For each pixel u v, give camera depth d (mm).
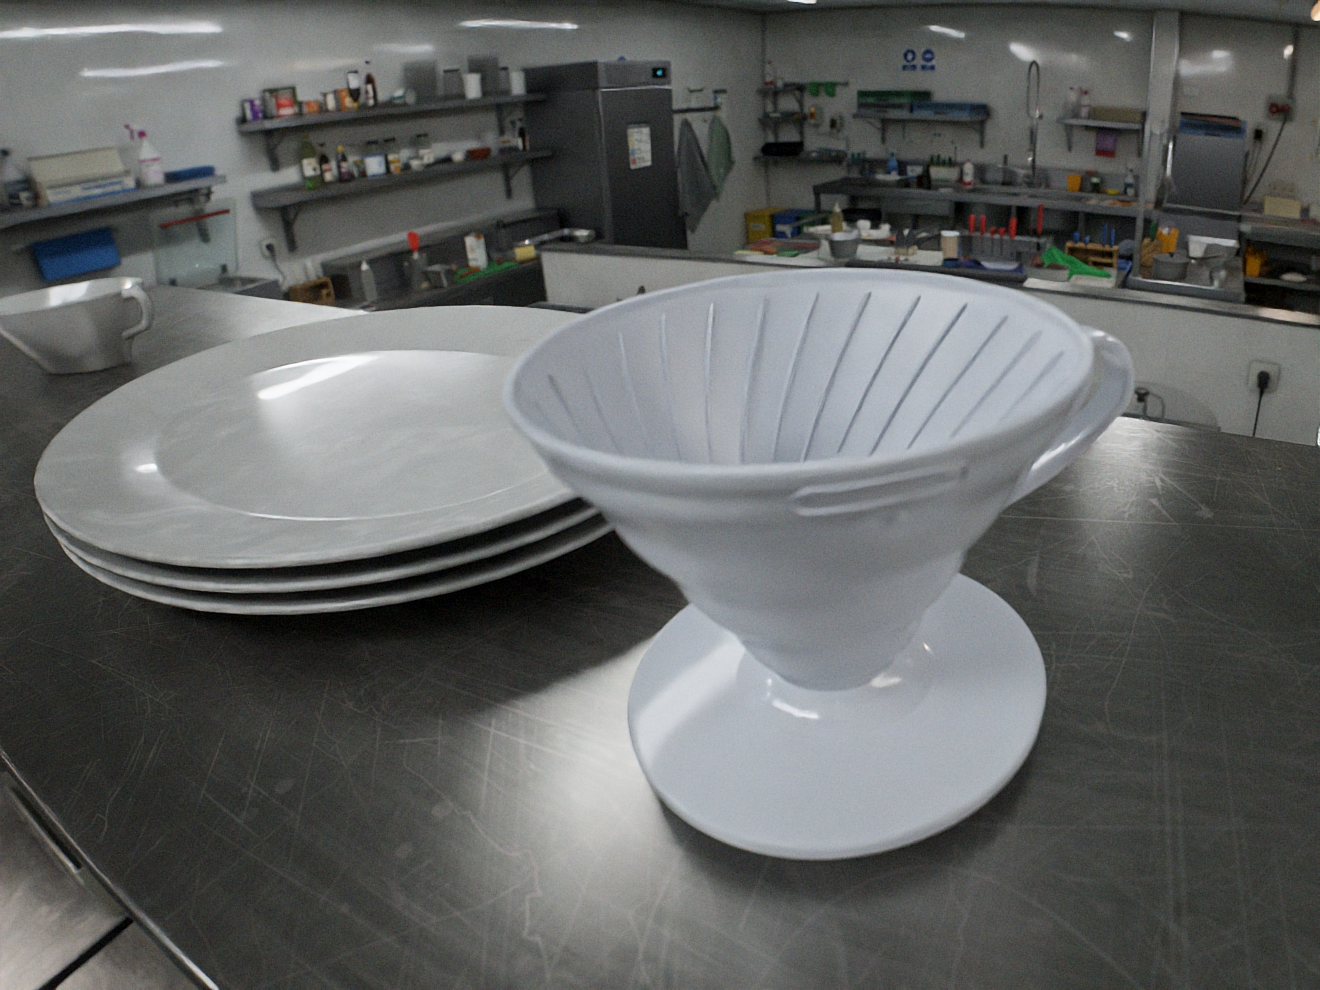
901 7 6176
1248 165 6075
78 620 164
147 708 143
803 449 193
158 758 131
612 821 148
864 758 158
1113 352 180
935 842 155
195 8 2172
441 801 143
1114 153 6194
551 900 128
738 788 147
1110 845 157
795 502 101
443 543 199
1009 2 5817
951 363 191
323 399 281
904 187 6342
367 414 270
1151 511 292
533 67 4041
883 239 4539
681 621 194
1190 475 321
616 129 4215
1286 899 143
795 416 193
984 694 180
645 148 4508
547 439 100
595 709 178
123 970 508
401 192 3453
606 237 4408
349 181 2994
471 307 377
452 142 3711
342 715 159
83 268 1936
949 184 6546
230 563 154
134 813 116
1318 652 219
